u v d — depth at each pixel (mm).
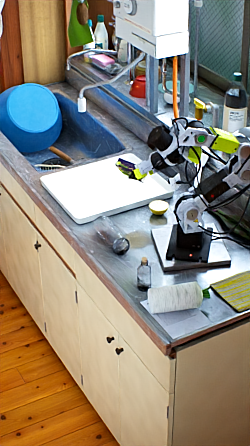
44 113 3084
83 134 3138
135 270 2100
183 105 2494
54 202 2426
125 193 2464
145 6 2253
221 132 2007
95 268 2126
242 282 2038
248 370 2070
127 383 2206
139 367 2077
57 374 2855
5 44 3127
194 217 2083
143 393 2107
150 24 2258
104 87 3031
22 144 3107
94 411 2687
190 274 2081
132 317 1972
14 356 2943
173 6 2240
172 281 2054
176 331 1872
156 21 2238
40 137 3092
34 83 3297
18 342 3016
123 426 2360
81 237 2247
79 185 2513
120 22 2457
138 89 2839
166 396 1955
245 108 2375
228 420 2153
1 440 2562
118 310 2100
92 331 2367
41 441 2561
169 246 2157
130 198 2435
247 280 2045
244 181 2055
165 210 2327
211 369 1974
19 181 2588
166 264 2096
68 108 3215
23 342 3016
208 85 2955
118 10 2423
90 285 2258
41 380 2827
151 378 2017
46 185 2467
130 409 2249
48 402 2726
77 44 3103
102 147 2994
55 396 2753
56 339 2791
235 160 2049
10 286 3342
